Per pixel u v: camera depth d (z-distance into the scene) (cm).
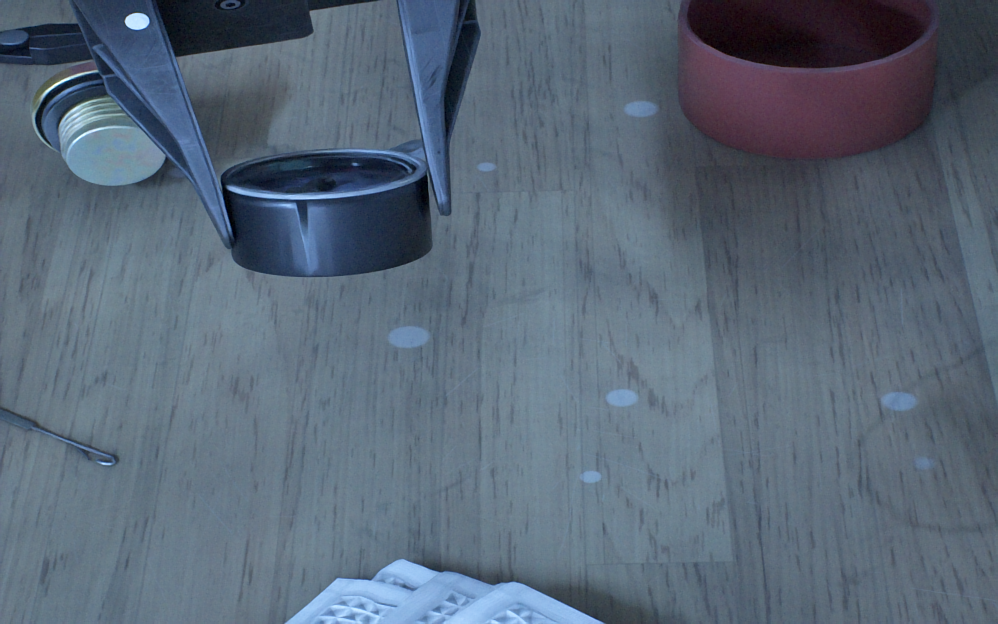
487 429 86.0
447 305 91.6
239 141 100.5
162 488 84.3
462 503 83.1
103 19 71.6
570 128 100.3
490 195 96.9
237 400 87.8
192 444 86.0
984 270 91.9
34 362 89.9
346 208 73.3
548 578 80.2
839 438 84.9
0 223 96.7
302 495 83.7
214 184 74.2
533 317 90.8
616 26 106.3
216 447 85.8
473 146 99.6
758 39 103.5
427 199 75.5
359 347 89.8
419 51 73.3
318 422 86.7
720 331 89.7
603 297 91.6
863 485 83.0
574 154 98.9
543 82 103.1
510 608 76.7
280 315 91.5
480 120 101.0
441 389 87.8
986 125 99.3
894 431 85.1
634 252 93.6
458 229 95.2
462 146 99.6
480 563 80.8
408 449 85.4
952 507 82.0
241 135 100.9
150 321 91.5
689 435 85.4
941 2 106.7
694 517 82.1
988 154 97.8
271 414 87.1
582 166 98.2
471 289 92.3
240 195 74.0
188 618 79.4
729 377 87.7
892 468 83.6
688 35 96.8
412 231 74.8
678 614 78.7
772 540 81.1
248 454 85.5
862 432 85.1
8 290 93.3
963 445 84.4
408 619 77.1
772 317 90.3
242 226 74.5
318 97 102.8
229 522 82.8
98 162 95.8
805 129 96.6
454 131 100.5
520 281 92.5
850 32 103.0
